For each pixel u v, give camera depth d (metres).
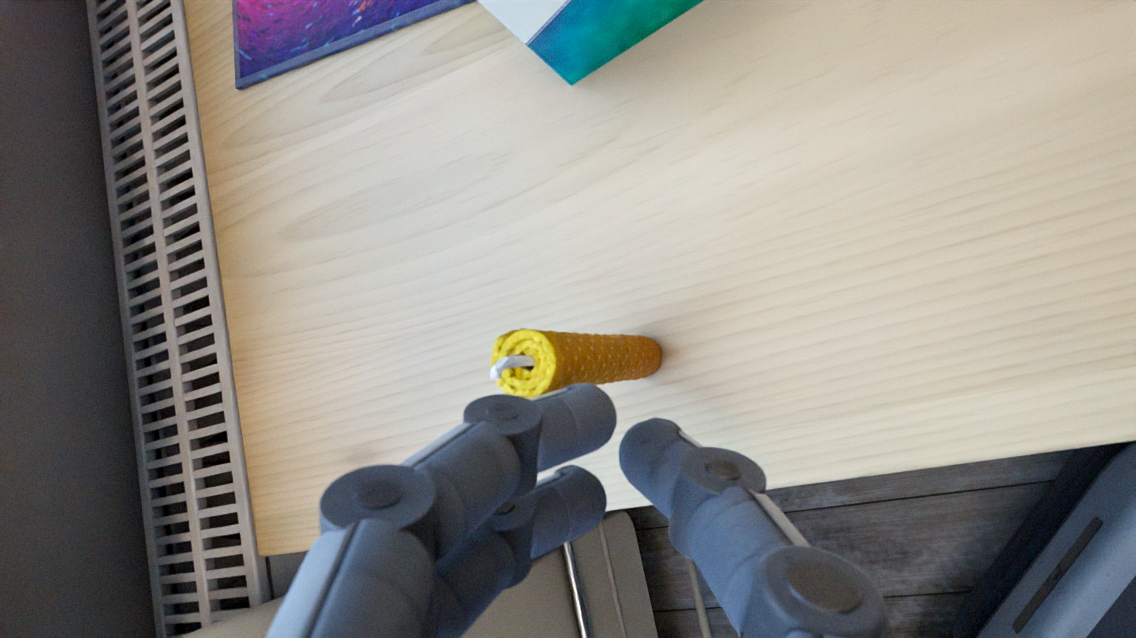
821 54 0.227
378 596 0.079
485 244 0.284
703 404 0.240
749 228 0.235
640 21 0.244
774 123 0.233
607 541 0.626
